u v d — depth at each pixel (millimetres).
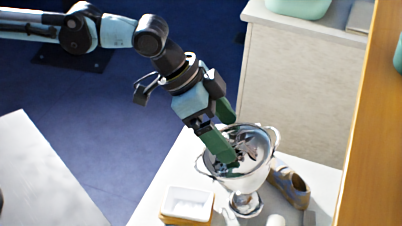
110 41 695
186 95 720
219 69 3004
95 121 2580
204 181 1267
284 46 1749
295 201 1211
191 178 1271
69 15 636
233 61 3078
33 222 1002
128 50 3085
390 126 553
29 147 1156
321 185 1286
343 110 1830
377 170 500
